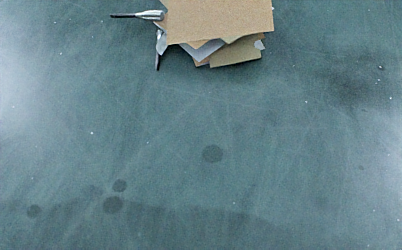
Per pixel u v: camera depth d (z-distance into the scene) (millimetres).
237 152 645
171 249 564
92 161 643
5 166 641
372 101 693
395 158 633
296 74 730
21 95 718
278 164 632
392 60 742
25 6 847
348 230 572
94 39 790
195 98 706
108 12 831
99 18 822
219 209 594
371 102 692
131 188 616
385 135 656
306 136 658
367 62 741
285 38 779
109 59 760
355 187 608
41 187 620
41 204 605
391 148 642
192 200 603
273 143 653
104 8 838
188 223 583
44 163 643
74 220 590
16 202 608
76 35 797
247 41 741
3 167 640
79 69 748
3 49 781
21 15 832
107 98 710
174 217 589
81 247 568
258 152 644
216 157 641
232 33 702
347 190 605
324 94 704
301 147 647
